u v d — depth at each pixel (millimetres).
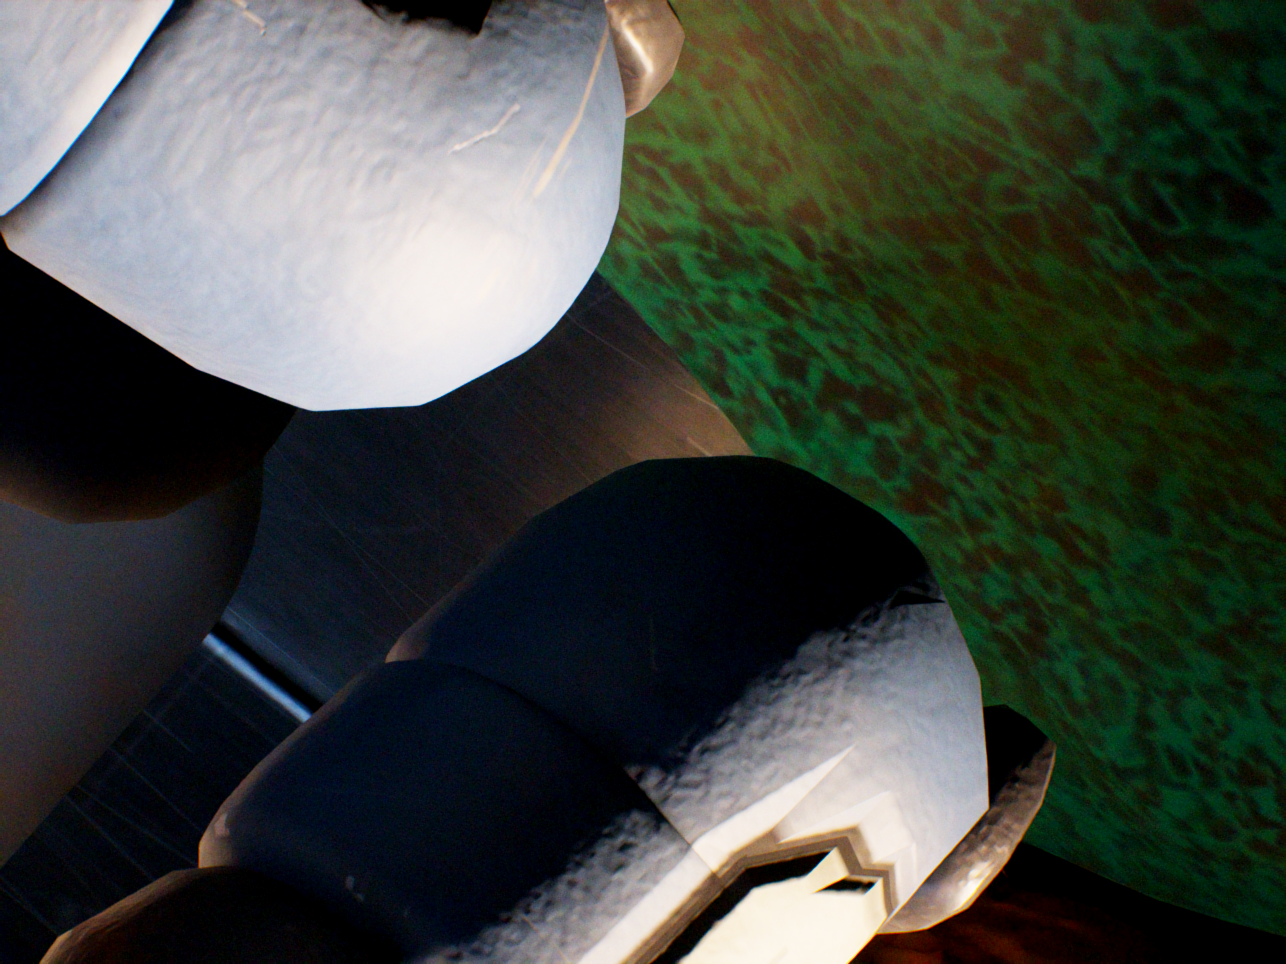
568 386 234
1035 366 125
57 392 109
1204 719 138
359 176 88
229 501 220
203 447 112
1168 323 114
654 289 143
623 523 106
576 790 100
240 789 104
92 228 89
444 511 272
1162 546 129
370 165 88
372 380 93
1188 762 141
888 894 107
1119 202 109
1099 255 113
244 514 223
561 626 103
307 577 314
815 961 105
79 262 91
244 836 102
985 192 115
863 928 106
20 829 221
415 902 98
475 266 90
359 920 98
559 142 91
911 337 130
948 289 124
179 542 215
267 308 90
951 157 115
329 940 98
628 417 231
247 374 94
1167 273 111
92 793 340
